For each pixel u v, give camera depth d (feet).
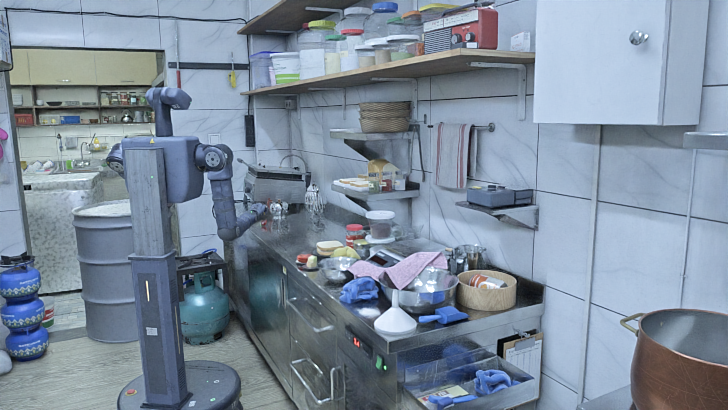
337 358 5.830
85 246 10.467
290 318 7.369
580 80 3.955
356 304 5.259
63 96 20.540
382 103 6.761
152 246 6.445
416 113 7.087
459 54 4.287
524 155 5.301
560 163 4.877
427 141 6.926
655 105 3.419
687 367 2.643
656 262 4.069
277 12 9.081
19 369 9.600
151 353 6.665
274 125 12.007
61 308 12.744
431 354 4.668
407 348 4.490
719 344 3.232
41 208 13.175
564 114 4.130
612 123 3.735
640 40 3.372
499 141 5.627
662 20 3.315
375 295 5.380
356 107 8.818
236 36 11.525
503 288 5.004
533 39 5.037
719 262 3.621
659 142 3.954
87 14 10.133
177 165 6.567
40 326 10.244
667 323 3.295
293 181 10.683
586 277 4.682
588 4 3.819
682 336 3.317
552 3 4.128
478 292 5.028
